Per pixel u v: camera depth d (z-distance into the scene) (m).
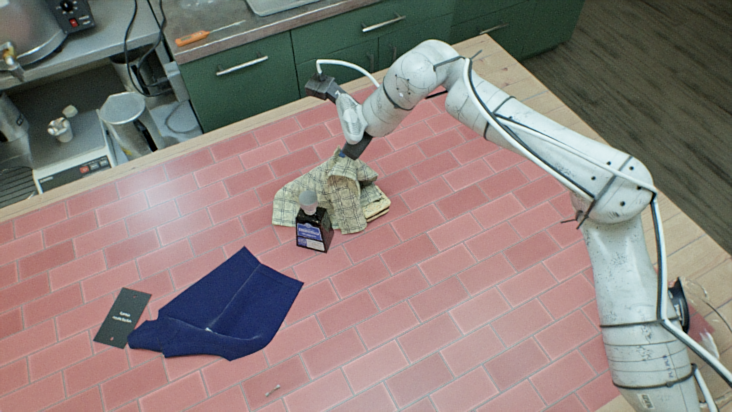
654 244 1.150
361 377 0.982
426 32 1.811
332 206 1.164
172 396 0.966
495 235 1.174
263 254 1.155
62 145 1.550
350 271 1.124
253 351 1.011
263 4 1.514
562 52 2.752
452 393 0.960
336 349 1.017
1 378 0.992
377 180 1.281
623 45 2.781
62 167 1.509
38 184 1.484
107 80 1.857
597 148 0.609
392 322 1.049
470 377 0.977
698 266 1.113
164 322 1.032
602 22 2.915
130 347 1.018
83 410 0.952
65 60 1.471
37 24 1.393
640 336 0.573
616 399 0.946
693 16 2.939
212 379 0.985
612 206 0.591
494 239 1.167
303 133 1.387
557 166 0.622
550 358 0.996
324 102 1.462
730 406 0.932
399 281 1.107
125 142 1.513
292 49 1.594
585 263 1.124
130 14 1.605
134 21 1.581
